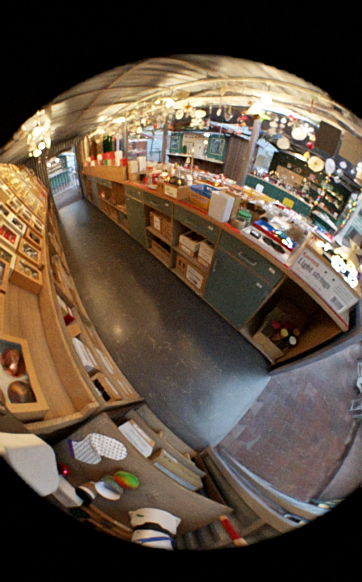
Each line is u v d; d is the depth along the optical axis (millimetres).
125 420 625
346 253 626
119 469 242
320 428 948
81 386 364
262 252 795
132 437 458
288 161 3462
